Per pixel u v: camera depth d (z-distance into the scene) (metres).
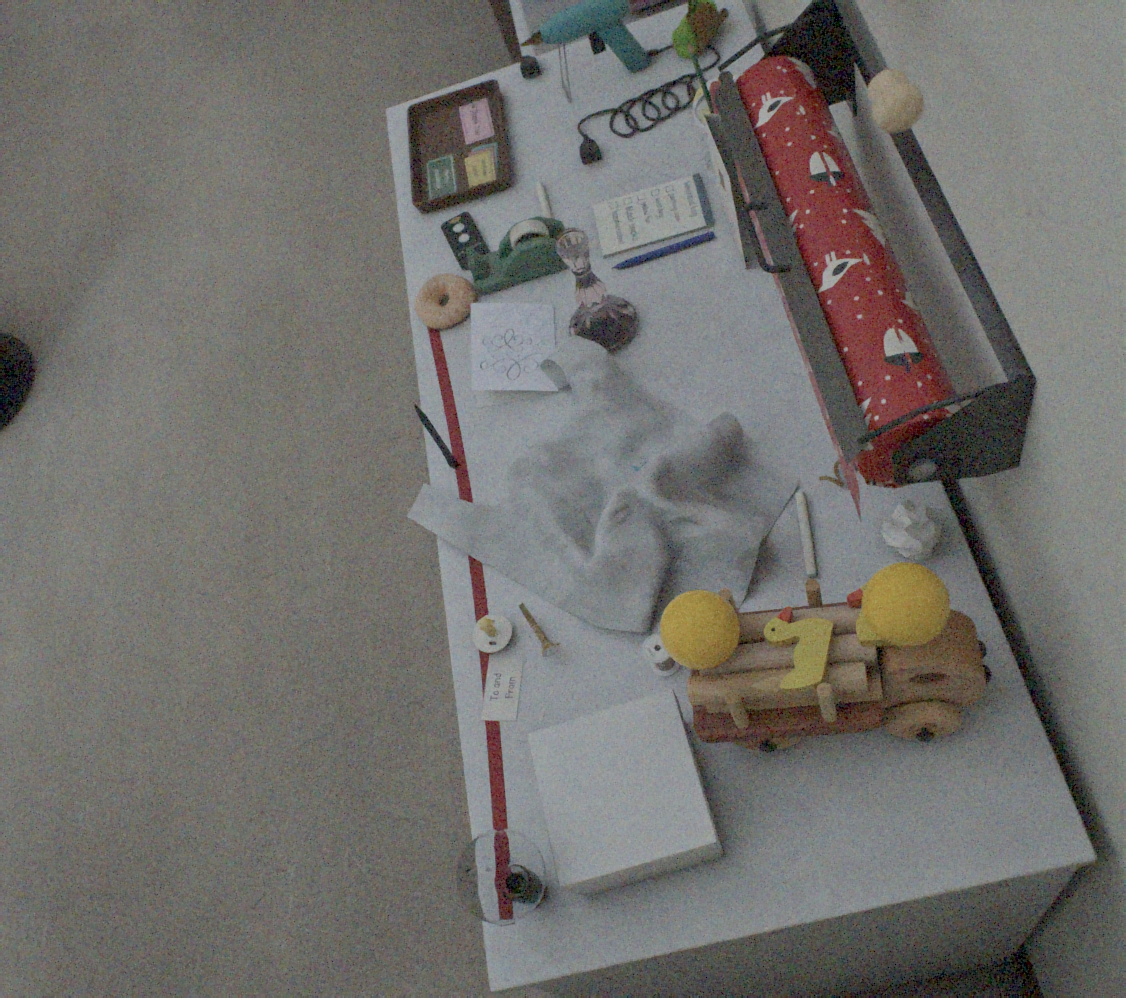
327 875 2.087
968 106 0.785
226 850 2.168
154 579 2.547
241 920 2.090
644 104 1.555
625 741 1.031
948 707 0.989
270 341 2.819
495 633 1.200
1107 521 0.744
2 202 3.437
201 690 2.364
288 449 2.626
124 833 2.248
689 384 1.309
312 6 3.492
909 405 0.869
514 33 2.695
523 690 1.177
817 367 0.936
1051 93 0.631
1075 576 0.854
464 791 2.093
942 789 1.016
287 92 3.310
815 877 1.009
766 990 1.504
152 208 3.217
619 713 1.046
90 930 2.165
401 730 2.190
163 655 2.436
